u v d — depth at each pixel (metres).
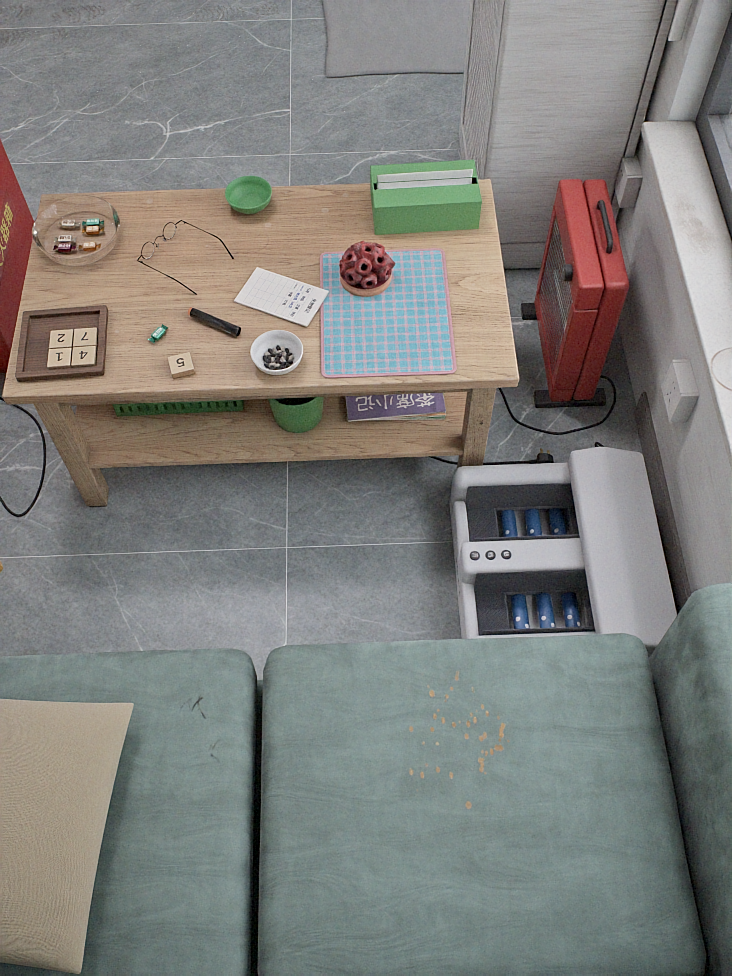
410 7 2.967
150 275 1.824
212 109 2.743
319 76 2.810
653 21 1.847
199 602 1.971
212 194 1.931
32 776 1.293
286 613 1.956
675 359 1.926
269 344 1.718
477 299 1.783
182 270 1.829
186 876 1.318
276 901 1.303
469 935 1.276
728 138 1.827
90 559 2.023
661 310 2.002
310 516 2.069
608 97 1.990
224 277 1.819
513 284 2.395
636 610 1.738
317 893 1.304
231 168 2.619
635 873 1.312
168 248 1.858
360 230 1.876
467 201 1.814
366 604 1.964
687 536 1.892
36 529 2.061
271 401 1.897
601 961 1.261
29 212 2.355
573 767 1.385
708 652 1.319
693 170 1.849
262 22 2.943
